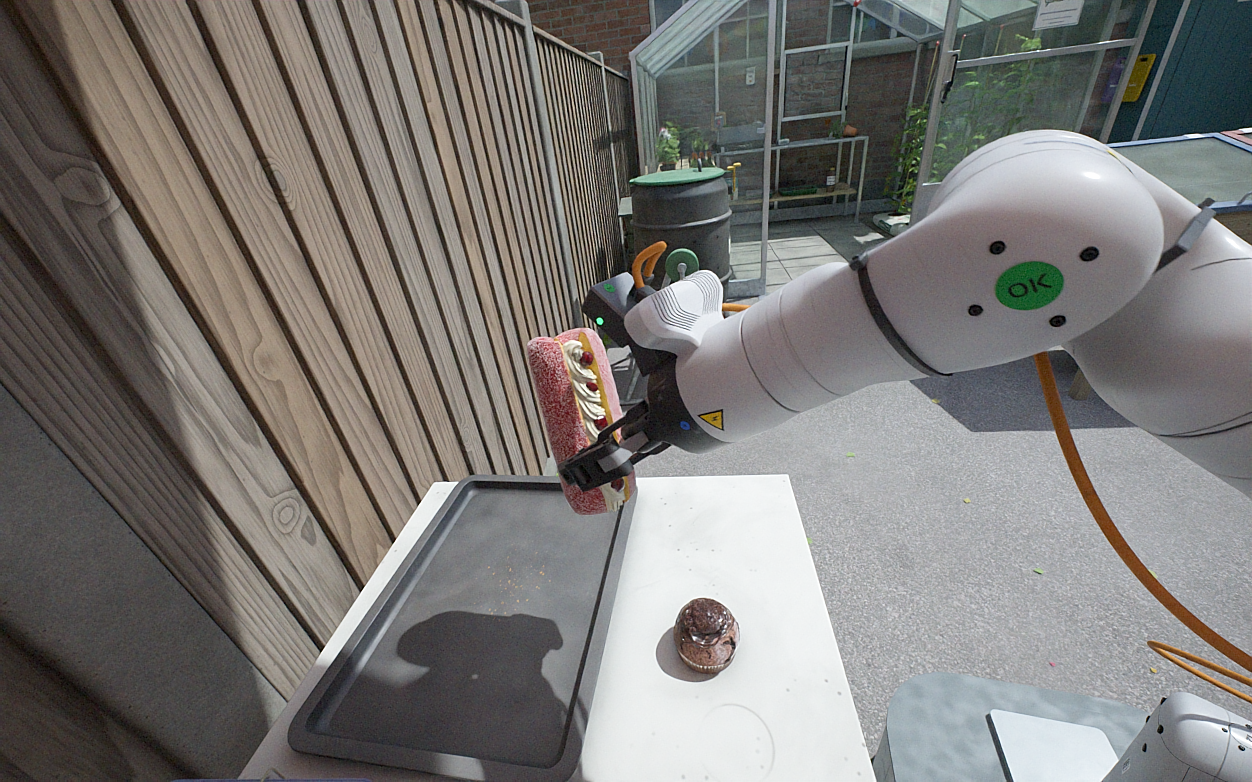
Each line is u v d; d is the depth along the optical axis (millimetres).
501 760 421
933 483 1644
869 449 1834
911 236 184
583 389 392
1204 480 1525
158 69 499
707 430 297
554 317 1899
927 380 2205
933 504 1564
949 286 178
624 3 4678
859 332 215
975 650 1156
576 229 2377
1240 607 1174
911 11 3886
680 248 1966
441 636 534
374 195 835
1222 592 1211
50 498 396
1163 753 471
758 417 275
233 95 587
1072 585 1271
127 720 450
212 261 551
